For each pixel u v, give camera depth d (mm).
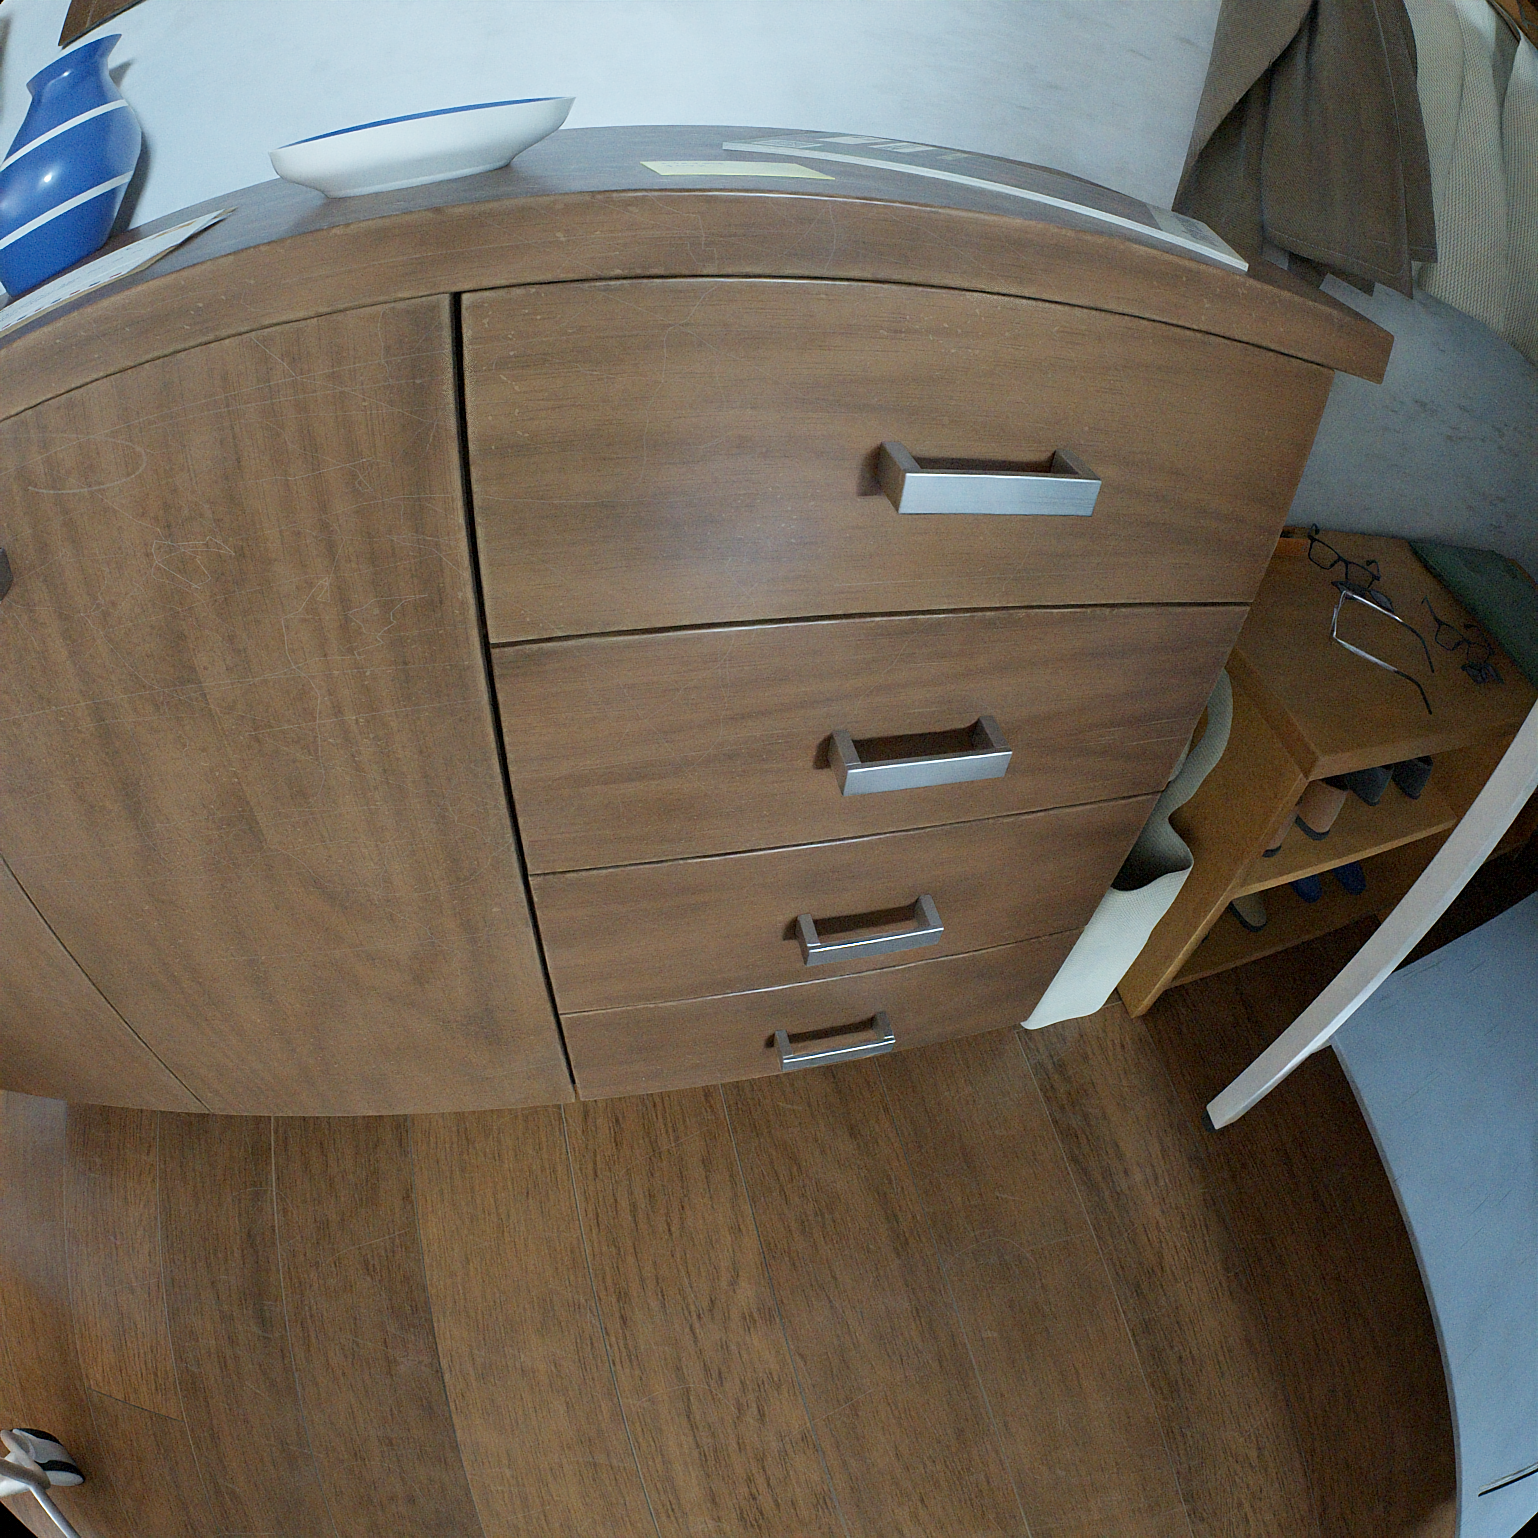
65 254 330
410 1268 688
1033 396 362
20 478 249
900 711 486
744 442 352
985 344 340
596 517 361
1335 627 756
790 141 401
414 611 370
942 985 734
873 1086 895
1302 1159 821
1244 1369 629
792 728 476
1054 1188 813
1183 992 997
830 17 490
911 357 339
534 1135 817
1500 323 614
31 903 422
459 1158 786
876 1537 521
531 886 520
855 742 495
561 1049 672
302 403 286
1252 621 780
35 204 265
